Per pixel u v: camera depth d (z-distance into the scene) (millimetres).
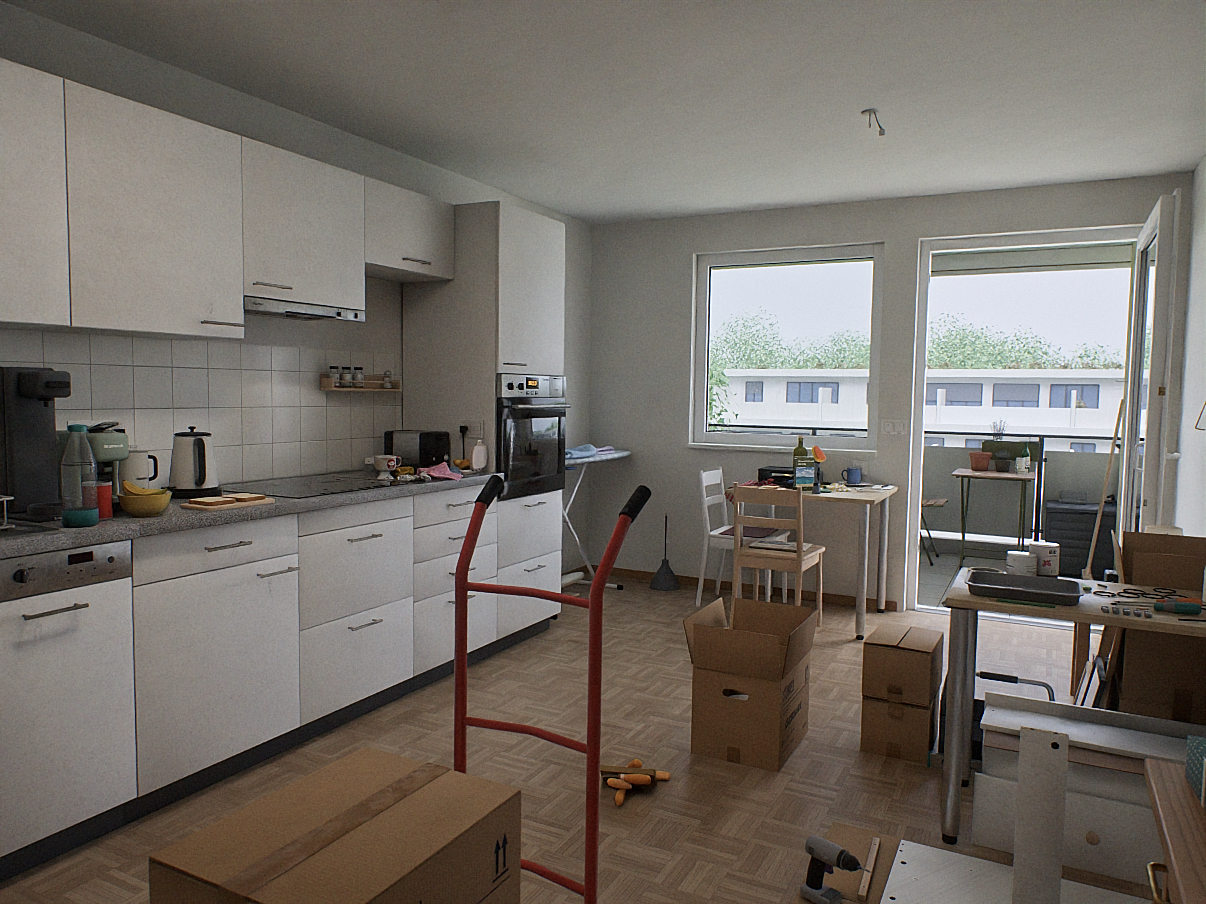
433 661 3622
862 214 5050
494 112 3530
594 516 6006
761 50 2852
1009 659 4189
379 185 3559
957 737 2422
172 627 2521
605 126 3695
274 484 3321
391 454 4009
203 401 3234
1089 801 2316
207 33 2780
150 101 2998
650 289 5710
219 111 3245
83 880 2211
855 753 3064
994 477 6116
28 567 2150
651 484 5787
